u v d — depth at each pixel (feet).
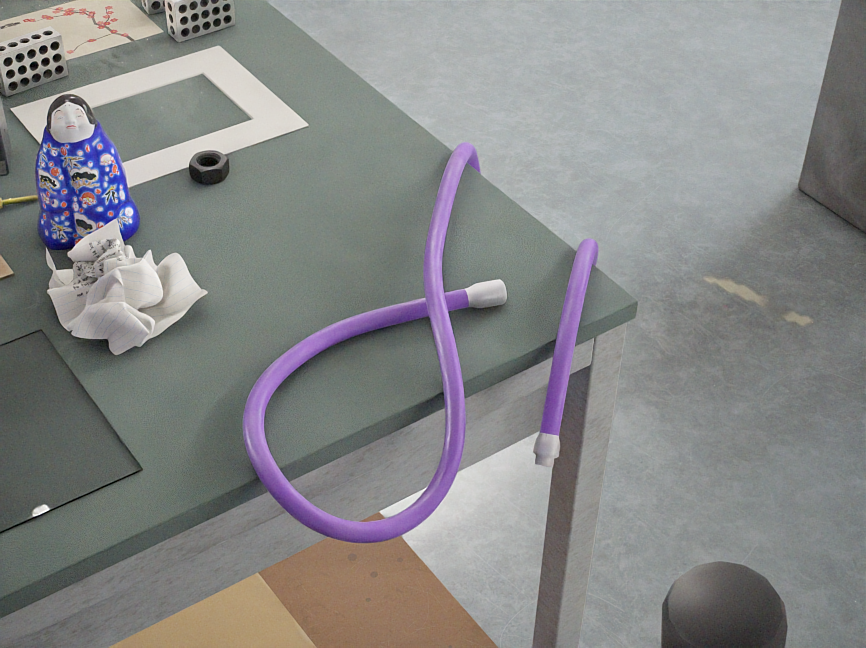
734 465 7.570
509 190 9.493
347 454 3.795
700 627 1.141
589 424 4.452
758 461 7.598
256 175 4.642
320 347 3.942
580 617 5.190
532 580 6.936
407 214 4.494
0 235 4.360
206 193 4.557
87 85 5.041
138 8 5.499
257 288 4.190
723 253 9.010
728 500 7.375
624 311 4.174
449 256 4.331
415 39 11.042
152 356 3.949
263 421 3.687
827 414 7.891
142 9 5.493
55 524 3.468
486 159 9.773
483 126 10.097
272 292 4.178
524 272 4.279
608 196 9.466
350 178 4.641
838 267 8.926
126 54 5.225
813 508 7.345
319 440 3.711
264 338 4.018
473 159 4.863
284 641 5.783
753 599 1.155
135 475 3.600
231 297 4.155
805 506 7.355
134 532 3.454
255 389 3.752
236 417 3.770
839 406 7.943
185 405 3.801
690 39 11.143
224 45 5.293
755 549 7.122
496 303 4.116
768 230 9.212
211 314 4.094
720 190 9.550
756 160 9.842
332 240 4.380
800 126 10.195
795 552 7.113
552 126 10.118
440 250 4.196
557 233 9.134
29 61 4.961
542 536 7.156
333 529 3.560
